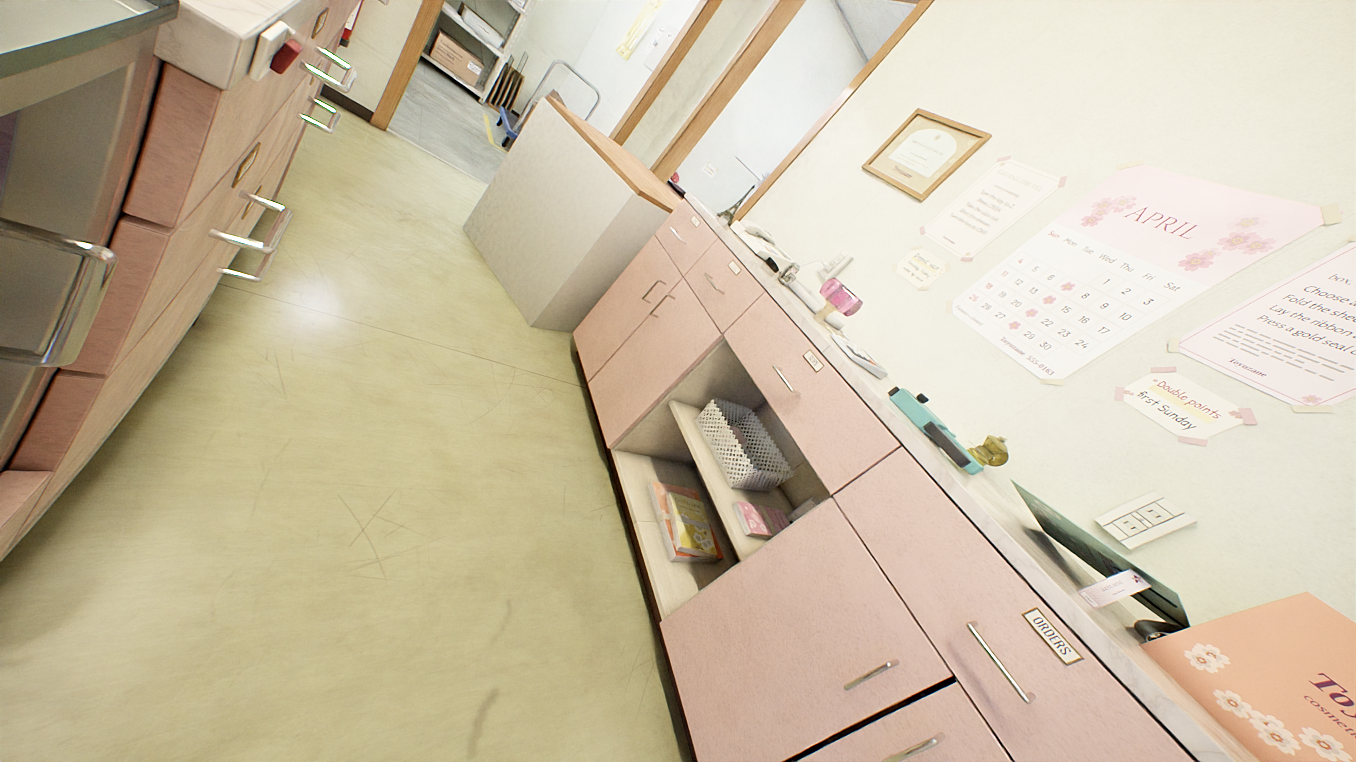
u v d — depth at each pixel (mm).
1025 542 786
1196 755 583
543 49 4653
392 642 869
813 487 1442
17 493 387
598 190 1817
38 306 301
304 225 1562
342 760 740
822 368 1082
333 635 828
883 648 814
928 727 743
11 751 623
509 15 4408
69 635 692
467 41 4432
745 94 3808
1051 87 1370
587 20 4620
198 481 877
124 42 228
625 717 1036
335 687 786
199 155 296
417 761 785
